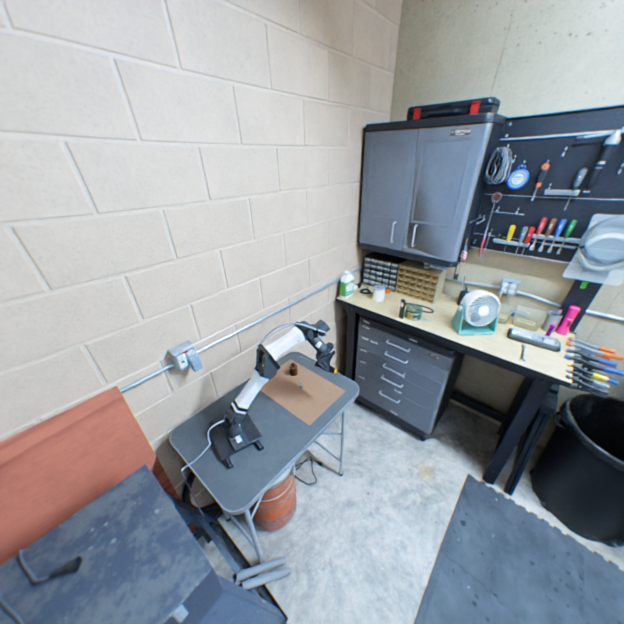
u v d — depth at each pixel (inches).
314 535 67.25
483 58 60.57
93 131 33.05
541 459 73.83
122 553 33.82
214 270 51.00
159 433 53.53
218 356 58.44
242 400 48.02
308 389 62.22
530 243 65.48
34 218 31.79
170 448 56.74
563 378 53.71
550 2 52.61
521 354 59.78
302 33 48.94
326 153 62.66
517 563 62.79
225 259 52.00
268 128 49.70
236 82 43.27
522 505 72.95
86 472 44.39
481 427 93.31
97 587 31.45
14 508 39.06
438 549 64.88
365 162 71.60
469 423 94.72
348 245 81.90
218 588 35.18
